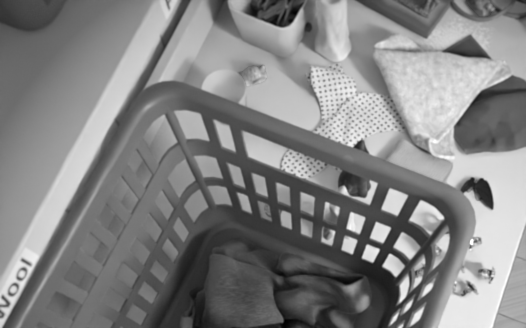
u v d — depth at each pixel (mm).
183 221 720
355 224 806
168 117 588
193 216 808
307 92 858
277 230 767
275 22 860
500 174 825
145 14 348
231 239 796
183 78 858
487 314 774
